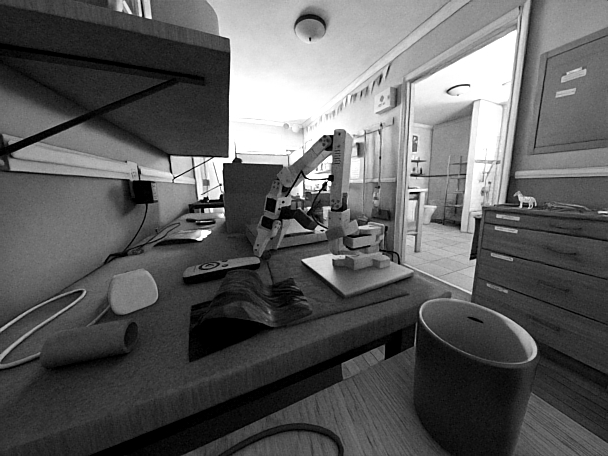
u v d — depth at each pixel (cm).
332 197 36.6
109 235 48.7
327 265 39.8
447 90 310.3
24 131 29.6
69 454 14.1
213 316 21.7
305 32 178.5
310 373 26.9
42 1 19.1
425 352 16.1
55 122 35.5
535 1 118.0
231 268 37.6
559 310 100.4
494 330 17.7
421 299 29.5
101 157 46.9
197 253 51.5
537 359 12.9
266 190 76.3
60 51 24.9
